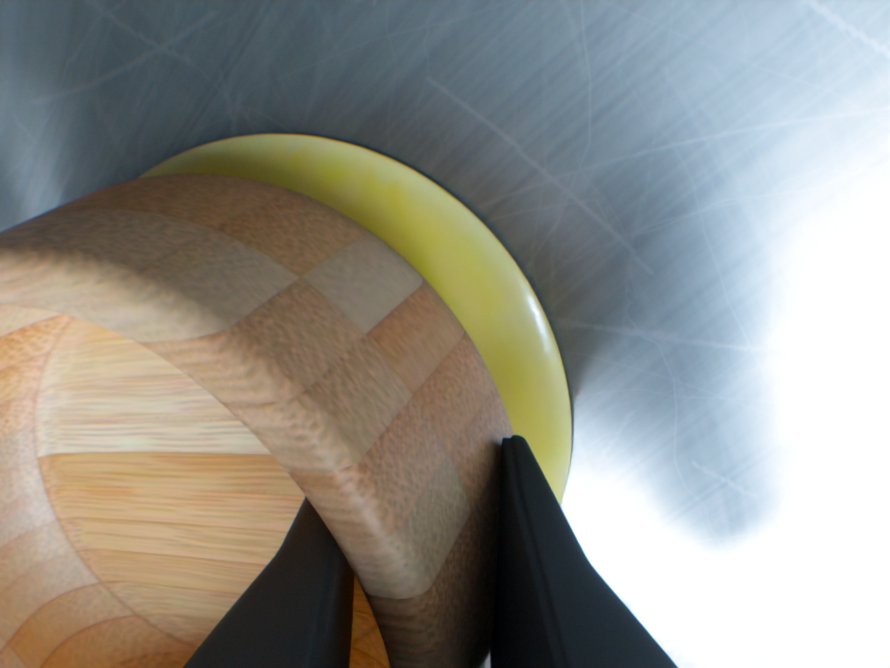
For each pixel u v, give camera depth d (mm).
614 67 106
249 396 82
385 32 107
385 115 119
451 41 107
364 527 91
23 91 122
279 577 90
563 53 106
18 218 140
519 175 123
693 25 99
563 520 104
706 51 101
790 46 97
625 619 92
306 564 92
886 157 106
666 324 136
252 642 82
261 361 81
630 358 142
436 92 114
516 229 130
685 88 107
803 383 137
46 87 121
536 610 95
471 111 116
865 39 94
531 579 97
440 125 119
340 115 119
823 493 150
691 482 156
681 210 122
